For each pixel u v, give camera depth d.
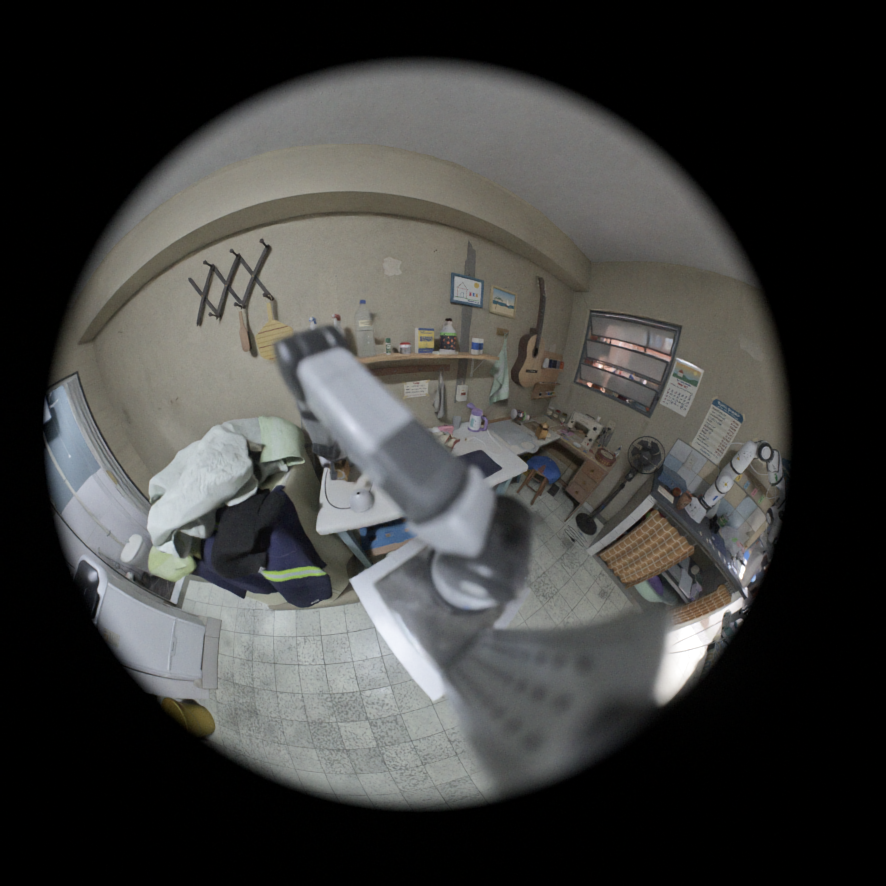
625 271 0.490
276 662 0.335
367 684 0.374
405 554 0.486
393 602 0.214
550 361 1.313
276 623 0.563
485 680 0.059
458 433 1.204
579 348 1.215
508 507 0.178
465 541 0.130
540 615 0.660
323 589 0.513
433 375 1.083
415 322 0.865
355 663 0.480
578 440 1.245
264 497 0.449
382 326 0.821
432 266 0.708
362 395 0.169
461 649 0.144
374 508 0.674
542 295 0.884
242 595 0.346
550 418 1.632
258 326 0.573
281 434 0.663
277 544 0.378
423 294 0.788
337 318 0.632
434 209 0.451
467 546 0.131
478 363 1.144
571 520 1.272
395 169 0.255
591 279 0.808
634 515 0.612
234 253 0.292
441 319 0.899
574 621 0.534
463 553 0.139
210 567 0.232
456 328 0.957
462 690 0.060
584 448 1.133
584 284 0.840
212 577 0.259
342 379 0.170
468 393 1.254
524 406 1.581
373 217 0.471
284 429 0.683
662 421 0.591
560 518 1.320
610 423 1.053
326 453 0.452
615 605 0.475
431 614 0.197
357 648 0.565
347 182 0.255
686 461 0.385
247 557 0.307
